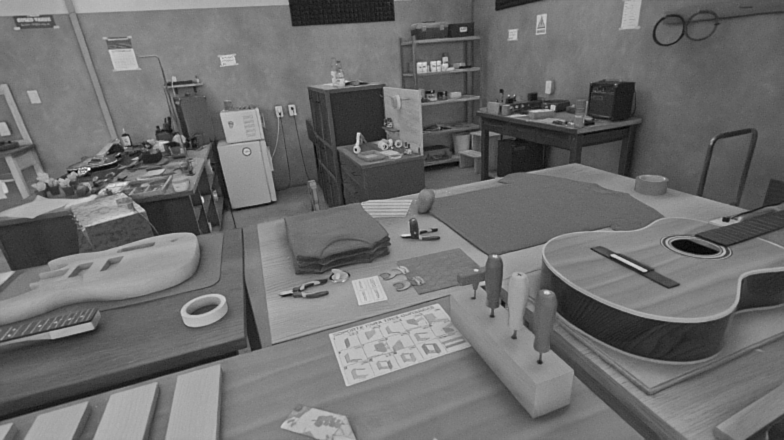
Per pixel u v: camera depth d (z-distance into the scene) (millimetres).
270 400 696
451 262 1099
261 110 4524
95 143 4092
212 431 624
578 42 3546
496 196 1559
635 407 649
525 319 902
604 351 727
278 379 742
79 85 3889
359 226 1246
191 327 916
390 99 2922
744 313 794
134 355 839
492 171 4903
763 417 575
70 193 2433
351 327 870
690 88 2737
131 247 1266
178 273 1096
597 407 631
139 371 812
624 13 3081
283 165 4813
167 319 954
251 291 2694
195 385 719
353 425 635
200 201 2788
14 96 3751
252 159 4126
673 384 659
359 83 3327
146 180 2561
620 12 3112
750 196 2527
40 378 795
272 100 4528
